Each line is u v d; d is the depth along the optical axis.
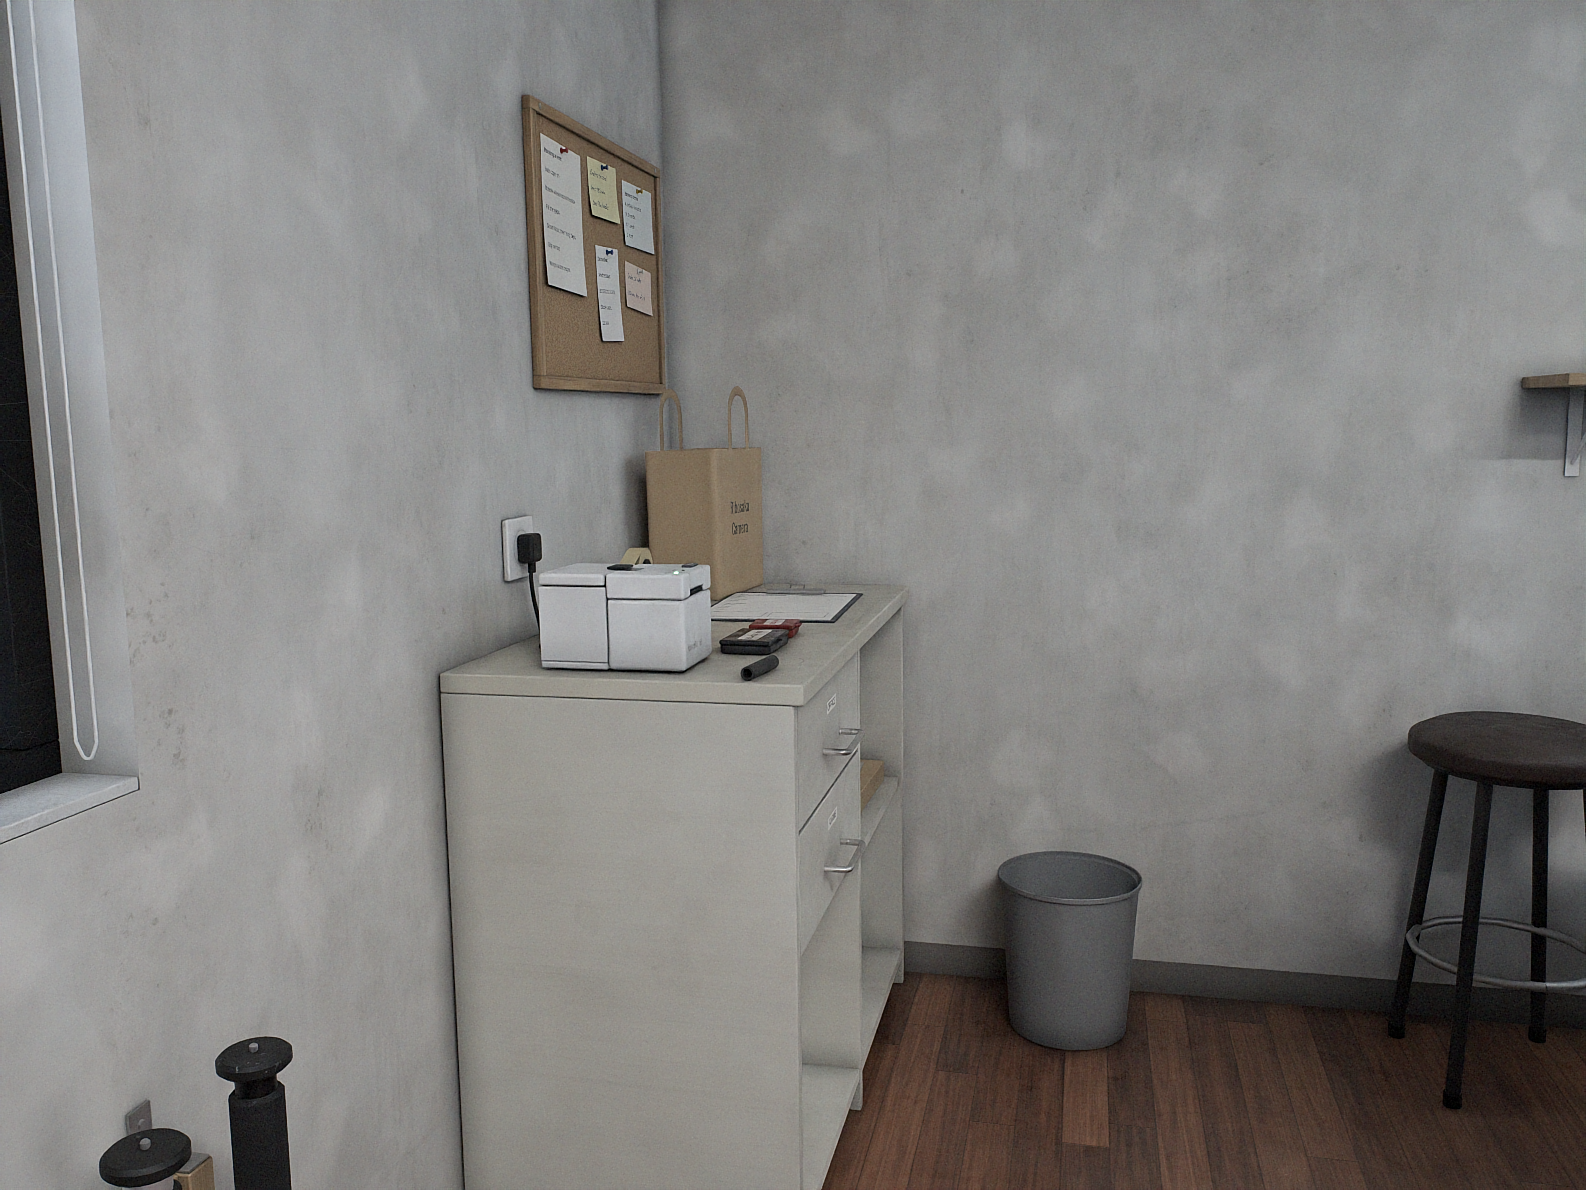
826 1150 1.760
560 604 1.573
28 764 1.072
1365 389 2.163
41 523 1.081
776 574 2.442
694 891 1.543
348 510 1.392
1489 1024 2.239
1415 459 2.160
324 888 1.360
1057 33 2.201
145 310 1.090
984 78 2.238
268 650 1.261
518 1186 1.654
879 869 2.411
